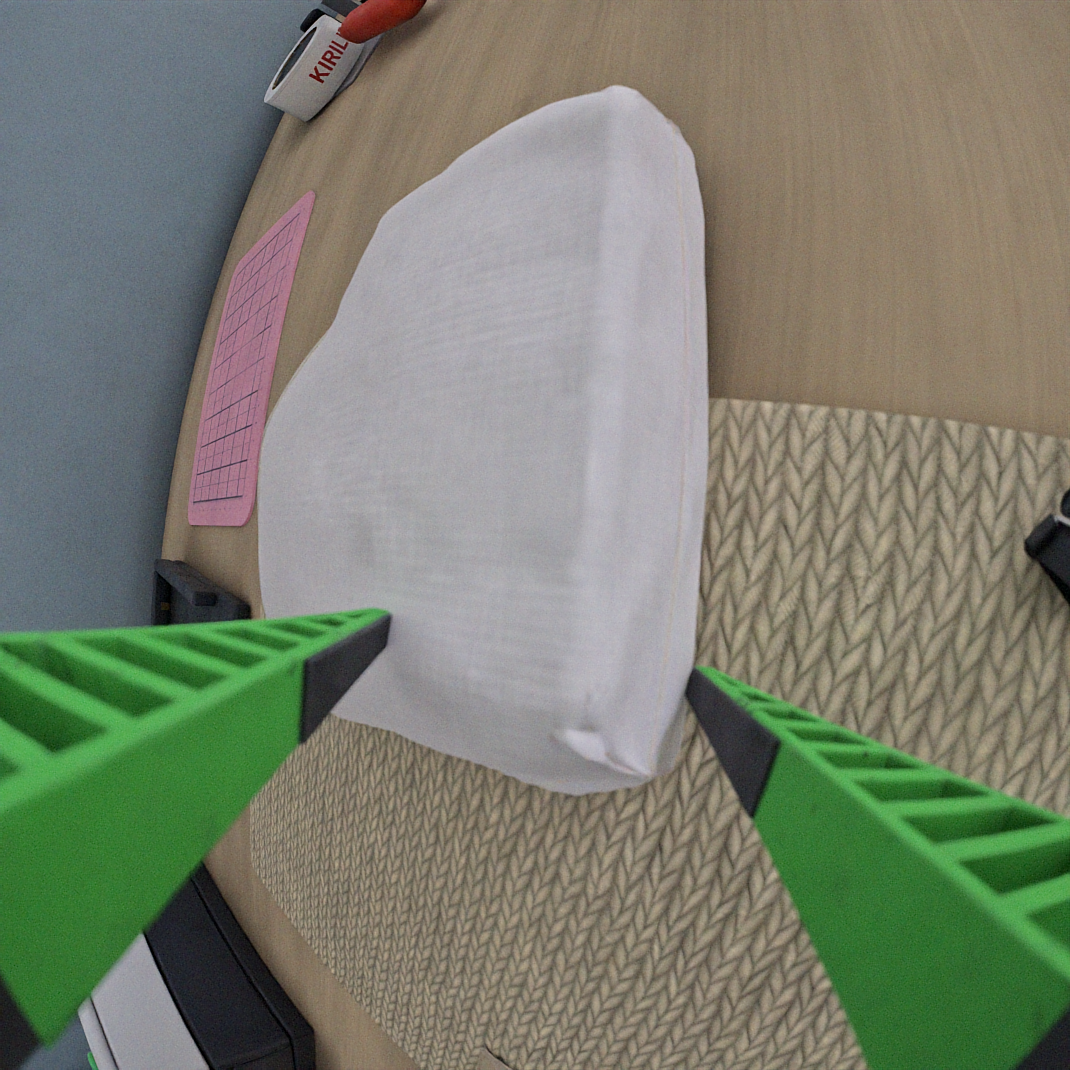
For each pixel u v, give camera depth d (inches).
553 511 3.56
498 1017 5.85
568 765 3.68
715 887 4.36
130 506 19.08
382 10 10.19
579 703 3.29
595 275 3.69
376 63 12.74
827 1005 3.29
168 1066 6.74
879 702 3.70
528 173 4.38
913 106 3.55
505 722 3.61
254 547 12.39
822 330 4.42
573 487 3.49
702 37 5.30
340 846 8.67
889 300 3.97
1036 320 3.00
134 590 19.67
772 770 2.64
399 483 4.53
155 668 2.17
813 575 4.23
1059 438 2.81
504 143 4.64
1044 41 2.16
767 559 4.52
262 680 2.24
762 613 4.50
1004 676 3.01
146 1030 7.52
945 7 2.92
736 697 3.45
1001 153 2.97
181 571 14.93
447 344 4.41
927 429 3.62
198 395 18.47
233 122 17.95
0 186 11.16
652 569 3.83
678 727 4.45
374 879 7.93
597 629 3.36
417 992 7.03
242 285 16.37
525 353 3.93
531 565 3.64
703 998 4.13
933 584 3.52
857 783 2.06
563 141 4.16
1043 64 2.30
